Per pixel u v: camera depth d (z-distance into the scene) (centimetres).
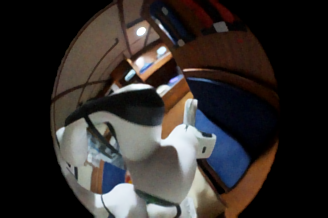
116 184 65.1
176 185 6.2
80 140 7.5
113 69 140.8
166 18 26.9
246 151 29.9
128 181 49.8
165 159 9.2
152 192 5.2
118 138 10.1
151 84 228.0
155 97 10.2
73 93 37.2
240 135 40.4
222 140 54.2
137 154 10.5
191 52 48.1
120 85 189.0
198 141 15.5
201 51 39.0
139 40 109.0
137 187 5.9
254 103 17.2
